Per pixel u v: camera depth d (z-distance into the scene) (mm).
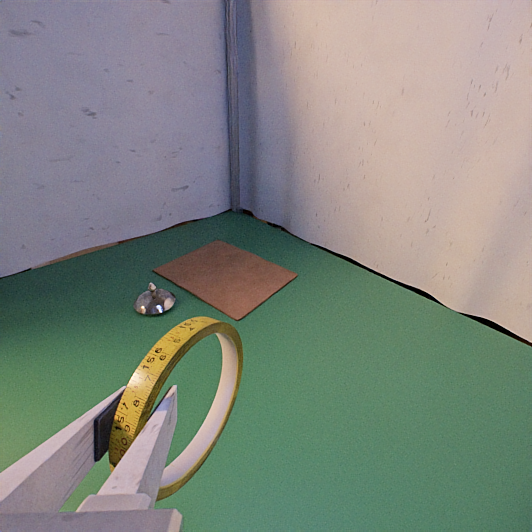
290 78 762
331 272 758
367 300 667
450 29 502
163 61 749
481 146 534
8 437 393
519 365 528
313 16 657
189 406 440
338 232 814
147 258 781
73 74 640
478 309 628
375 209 713
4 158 616
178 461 170
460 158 562
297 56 722
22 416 417
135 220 856
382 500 350
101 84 677
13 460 370
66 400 440
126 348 527
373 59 605
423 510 344
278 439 405
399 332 586
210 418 193
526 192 502
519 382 498
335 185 767
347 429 420
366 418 435
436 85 542
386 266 744
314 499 349
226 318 601
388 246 721
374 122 648
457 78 518
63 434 106
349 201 759
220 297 649
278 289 682
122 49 673
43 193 690
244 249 841
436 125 563
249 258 786
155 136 802
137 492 79
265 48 773
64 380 468
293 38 717
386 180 669
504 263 566
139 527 53
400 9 545
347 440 407
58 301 625
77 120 678
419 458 391
